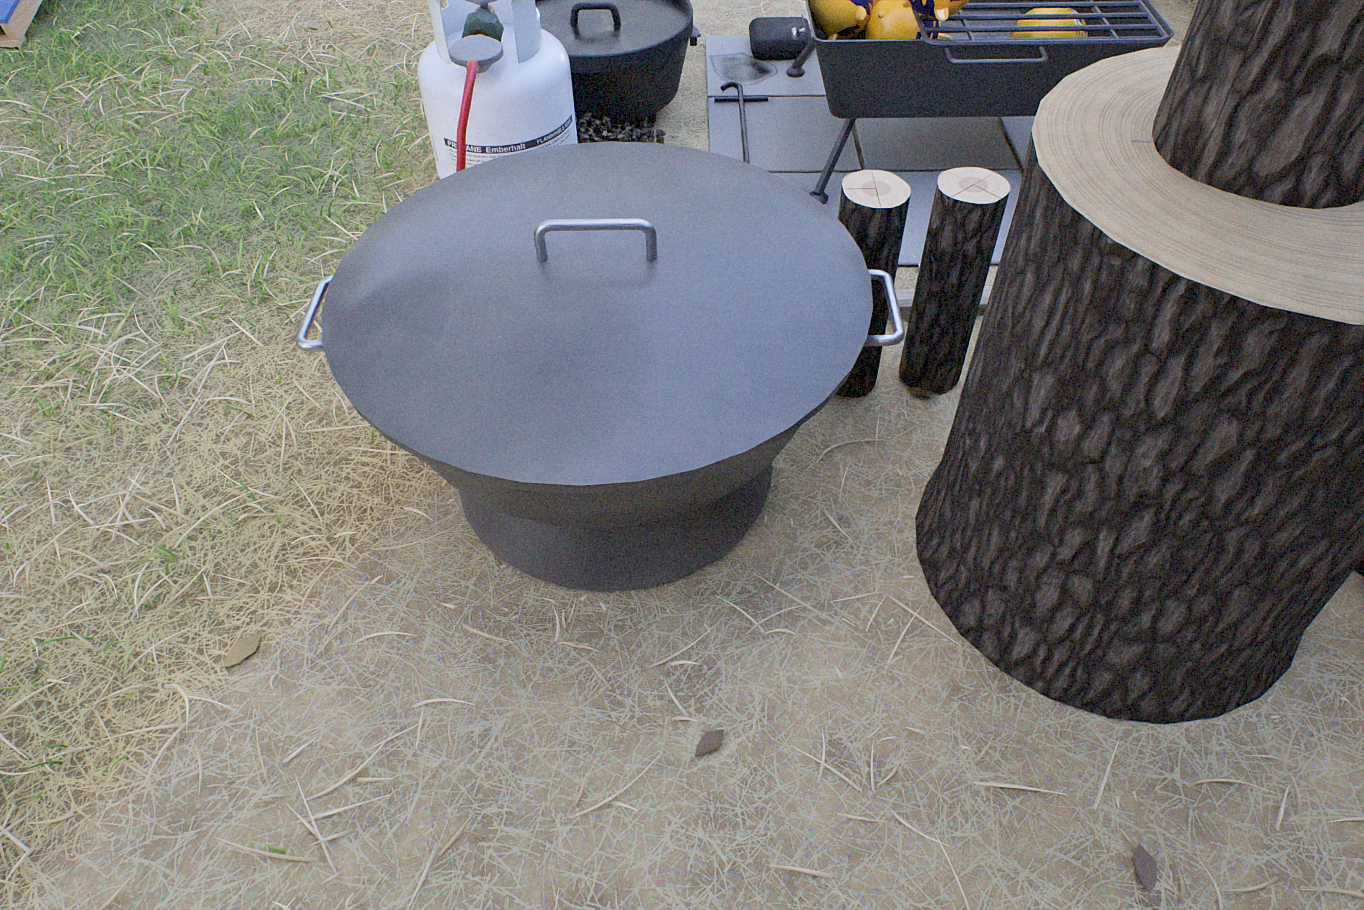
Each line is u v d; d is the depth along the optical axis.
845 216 0.995
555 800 0.831
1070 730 0.868
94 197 1.460
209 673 0.917
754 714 0.883
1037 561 0.810
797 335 0.819
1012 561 0.836
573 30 1.527
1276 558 0.708
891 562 0.996
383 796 0.826
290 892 0.783
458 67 1.239
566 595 0.973
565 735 0.870
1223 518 0.684
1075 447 0.719
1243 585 0.732
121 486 1.078
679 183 0.976
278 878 0.790
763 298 0.850
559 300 0.844
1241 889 0.763
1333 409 0.602
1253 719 0.872
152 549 1.015
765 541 1.017
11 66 1.753
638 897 0.776
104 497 1.055
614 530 0.942
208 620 0.957
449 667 0.918
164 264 1.356
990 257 1.036
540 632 0.943
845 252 0.917
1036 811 0.819
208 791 0.840
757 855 0.797
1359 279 0.572
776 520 1.036
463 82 1.228
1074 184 0.645
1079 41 1.209
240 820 0.823
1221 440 0.641
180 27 1.860
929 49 1.243
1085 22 1.442
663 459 0.743
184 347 1.236
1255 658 0.825
